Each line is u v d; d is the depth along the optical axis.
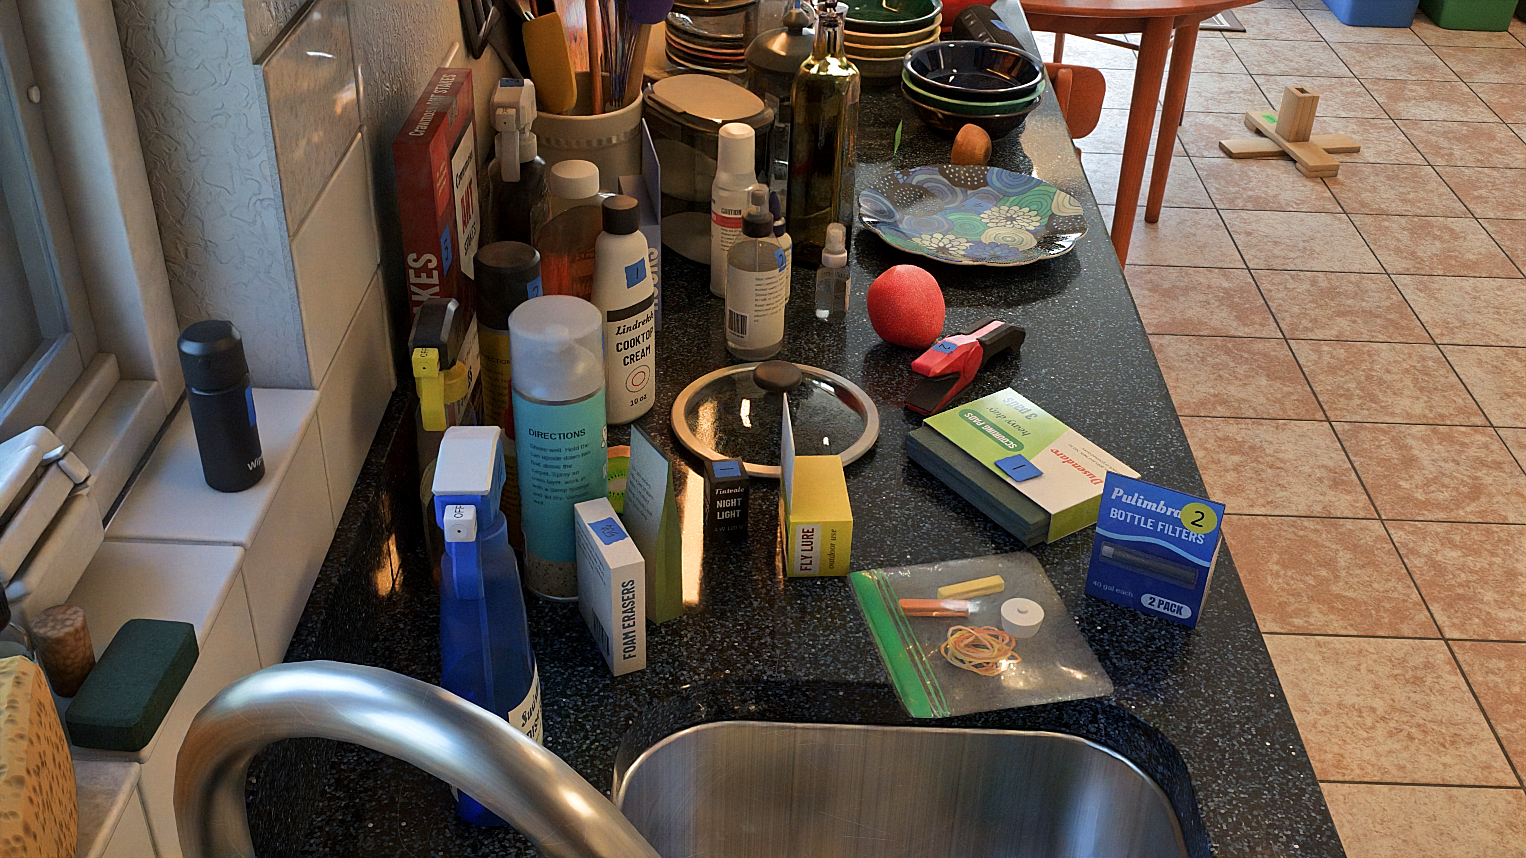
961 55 1.943
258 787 0.844
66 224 0.850
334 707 0.518
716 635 1.107
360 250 1.060
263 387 0.965
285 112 0.886
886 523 1.226
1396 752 2.316
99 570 0.807
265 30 0.868
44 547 0.727
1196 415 3.091
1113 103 4.497
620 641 1.052
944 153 1.848
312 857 0.928
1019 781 1.113
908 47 1.973
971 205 1.707
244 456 0.858
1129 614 1.142
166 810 0.741
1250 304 3.489
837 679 1.073
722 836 1.143
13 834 0.555
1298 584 2.646
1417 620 2.576
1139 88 3.084
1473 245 3.782
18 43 0.789
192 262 0.917
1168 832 1.031
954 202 1.713
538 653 1.085
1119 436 1.343
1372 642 2.525
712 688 1.072
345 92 1.010
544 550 1.110
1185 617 1.129
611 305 1.261
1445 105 4.570
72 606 0.722
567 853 0.497
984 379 1.415
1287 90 4.173
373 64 1.106
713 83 1.571
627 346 1.289
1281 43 4.987
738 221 1.482
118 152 0.843
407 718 0.507
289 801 0.901
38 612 0.734
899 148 1.856
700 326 1.480
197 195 0.893
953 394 1.375
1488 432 3.071
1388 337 3.382
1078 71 2.530
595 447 1.073
